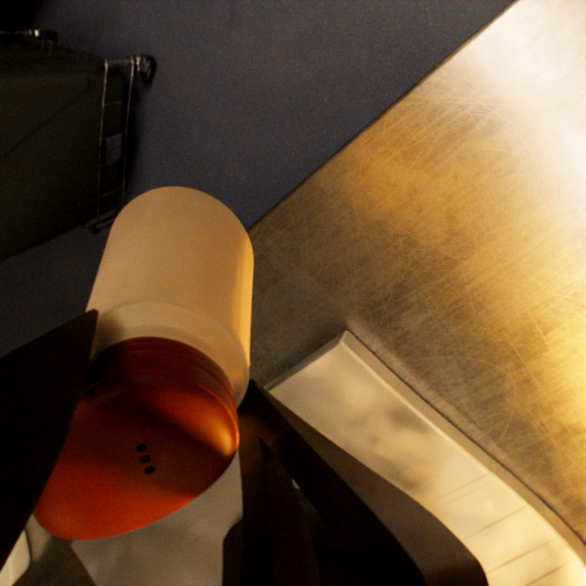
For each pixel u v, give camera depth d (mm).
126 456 81
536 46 244
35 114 897
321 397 278
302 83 1228
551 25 241
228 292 132
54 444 54
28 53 1119
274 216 283
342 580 270
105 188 1191
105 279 118
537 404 269
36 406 58
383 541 75
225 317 118
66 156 1018
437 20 1147
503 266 261
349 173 270
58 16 1366
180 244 136
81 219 1112
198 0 1255
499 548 273
